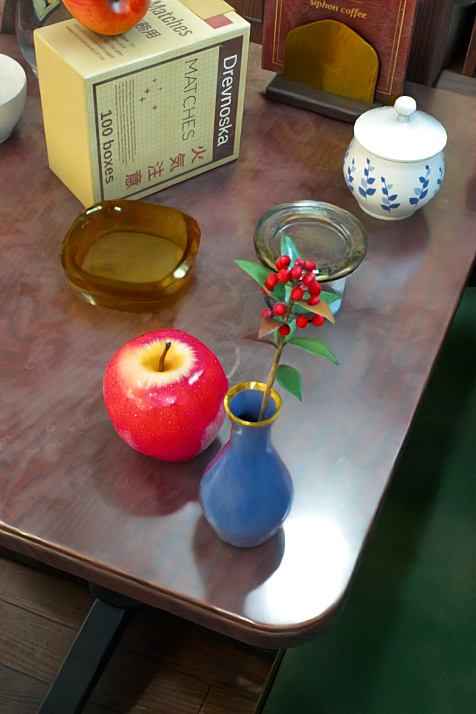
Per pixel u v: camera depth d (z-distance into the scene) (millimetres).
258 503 583
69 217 827
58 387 702
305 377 717
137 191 837
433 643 819
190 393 615
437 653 813
